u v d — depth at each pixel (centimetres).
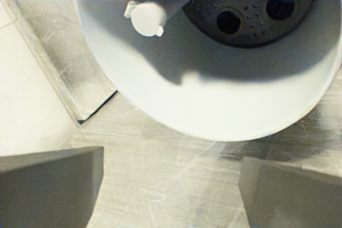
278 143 29.3
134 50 30.3
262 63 31.0
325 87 19.3
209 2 33.2
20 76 39.0
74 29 42.8
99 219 28.7
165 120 28.9
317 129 29.1
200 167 30.0
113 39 28.7
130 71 29.7
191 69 32.7
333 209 5.0
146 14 24.7
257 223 7.6
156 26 25.0
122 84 29.0
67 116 45.3
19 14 36.7
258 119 25.6
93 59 45.9
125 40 29.6
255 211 7.8
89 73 45.3
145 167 32.7
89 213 7.7
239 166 28.5
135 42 30.4
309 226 5.6
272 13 31.7
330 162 25.6
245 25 33.0
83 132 43.3
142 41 31.0
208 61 33.6
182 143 34.0
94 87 46.2
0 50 36.8
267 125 24.2
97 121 44.6
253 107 27.1
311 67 22.9
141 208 28.1
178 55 33.1
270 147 29.2
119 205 29.3
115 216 28.3
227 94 30.1
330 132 28.3
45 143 42.3
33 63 40.5
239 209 24.7
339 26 17.7
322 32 23.1
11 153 38.4
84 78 44.5
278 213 6.7
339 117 29.5
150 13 24.5
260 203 7.5
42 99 41.7
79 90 43.8
